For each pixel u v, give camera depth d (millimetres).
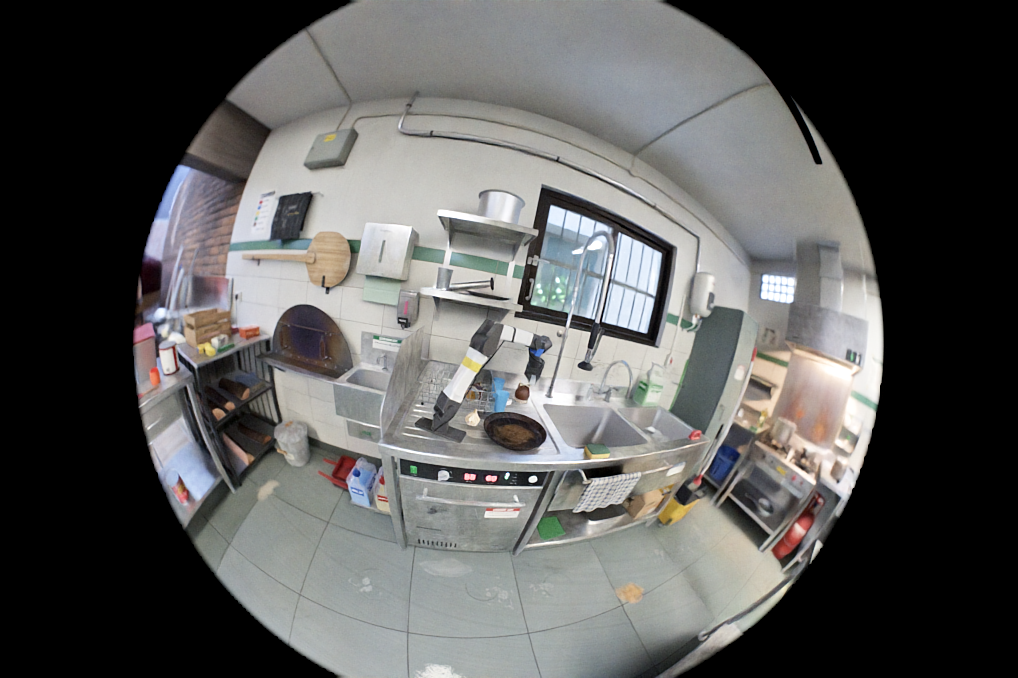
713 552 667
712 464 1436
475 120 954
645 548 927
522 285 1295
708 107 359
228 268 779
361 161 903
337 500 928
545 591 687
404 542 780
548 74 603
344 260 984
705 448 1323
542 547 1008
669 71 283
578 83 625
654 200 1241
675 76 294
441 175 1030
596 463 767
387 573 613
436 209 1078
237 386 732
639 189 1208
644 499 1083
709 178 925
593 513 1158
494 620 487
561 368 1400
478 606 563
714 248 1420
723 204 1094
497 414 980
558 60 480
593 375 1453
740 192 819
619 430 1182
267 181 717
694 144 707
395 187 1001
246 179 601
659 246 1409
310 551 493
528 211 1158
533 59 501
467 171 1047
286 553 374
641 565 789
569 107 855
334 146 747
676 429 1229
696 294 1334
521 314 1333
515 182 1104
